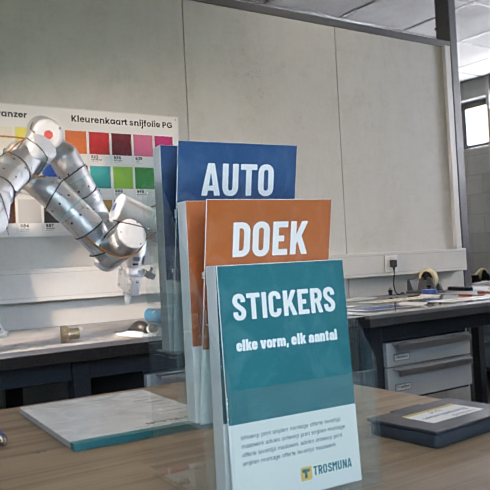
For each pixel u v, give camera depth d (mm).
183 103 3035
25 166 2059
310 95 3429
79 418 711
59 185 2226
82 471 544
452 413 611
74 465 562
